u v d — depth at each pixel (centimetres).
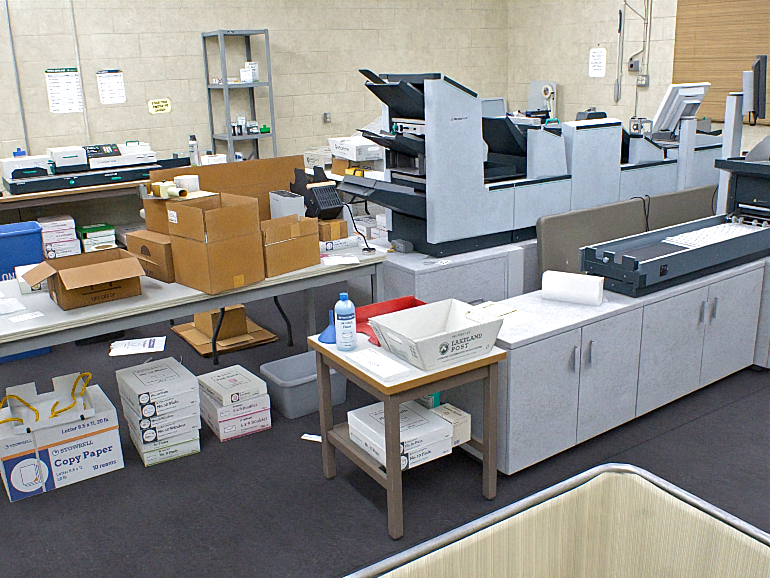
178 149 673.9
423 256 384.5
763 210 375.4
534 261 411.3
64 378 311.0
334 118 751.6
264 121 712.2
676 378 334.1
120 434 336.0
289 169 370.2
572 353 287.1
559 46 783.4
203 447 322.3
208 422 339.9
